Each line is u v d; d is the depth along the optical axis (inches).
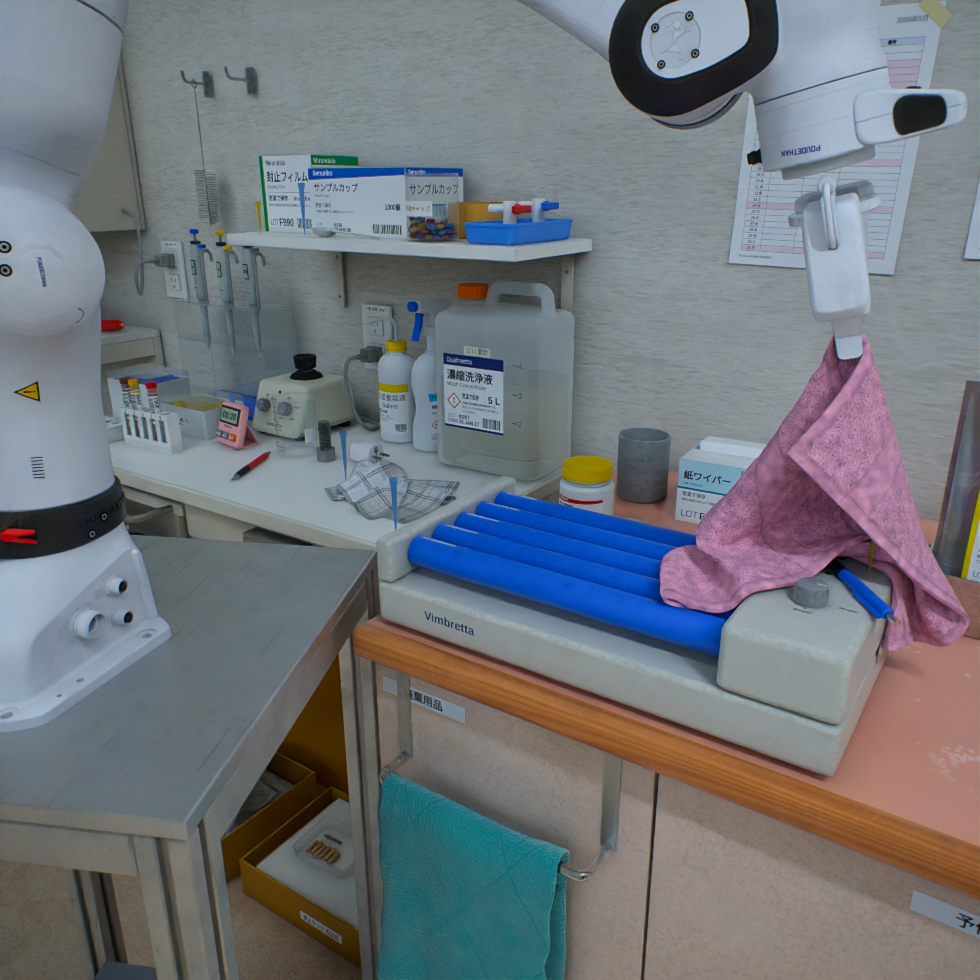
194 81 62.30
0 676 25.66
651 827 28.84
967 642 32.32
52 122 24.91
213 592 33.73
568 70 47.91
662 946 30.06
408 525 33.55
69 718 25.90
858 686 25.28
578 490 41.39
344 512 46.06
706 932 28.75
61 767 23.75
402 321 59.87
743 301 46.16
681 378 49.43
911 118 22.09
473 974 32.92
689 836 27.97
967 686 29.53
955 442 32.67
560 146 49.48
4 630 25.73
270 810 64.43
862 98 22.07
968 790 24.55
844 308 21.87
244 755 25.03
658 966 30.45
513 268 53.59
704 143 44.93
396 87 54.57
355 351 63.22
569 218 50.46
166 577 35.02
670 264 47.83
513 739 31.24
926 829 23.05
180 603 32.86
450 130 53.26
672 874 28.85
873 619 25.63
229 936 24.73
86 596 27.76
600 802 29.73
